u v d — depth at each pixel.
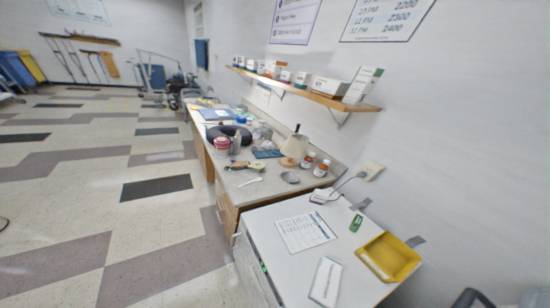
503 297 0.503
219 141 0.865
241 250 0.837
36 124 2.376
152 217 1.376
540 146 0.402
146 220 1.346
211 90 2.998
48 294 0.902
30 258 1.028
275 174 0.880
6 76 3.090
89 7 3.431
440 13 0.497
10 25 3.219
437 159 0.569
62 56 3.733
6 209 1.270
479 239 0.522
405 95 0.611
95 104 3.321
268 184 0.803
